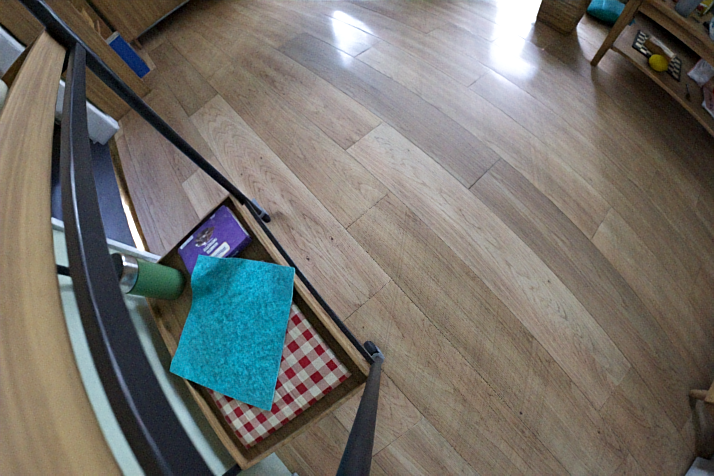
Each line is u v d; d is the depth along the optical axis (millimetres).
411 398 634
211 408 511
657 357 508
